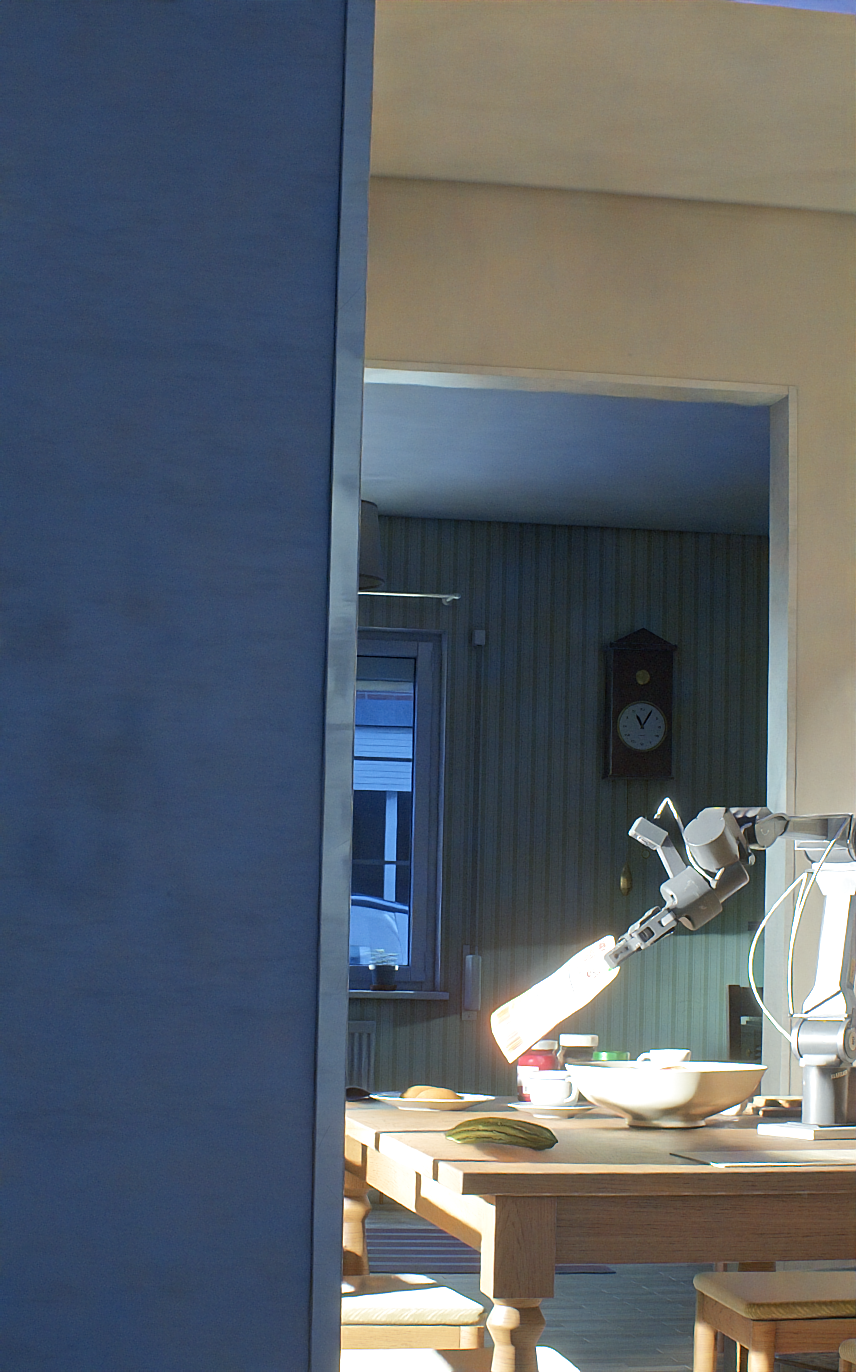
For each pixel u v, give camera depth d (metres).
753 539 10.905
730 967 10.704
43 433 1.758
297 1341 1.723
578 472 9.587
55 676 1.743
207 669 1.760
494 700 10.654
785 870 5.916
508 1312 3.080
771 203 6.052
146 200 1.785
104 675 1.748
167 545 1.764
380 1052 10.433
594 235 5.999
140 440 1.768
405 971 10.586
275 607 1.772
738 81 5.185
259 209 1.798
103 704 1.746
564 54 5.060
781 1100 4.198
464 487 9.956
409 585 10.645
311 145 1.809
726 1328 4.296
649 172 5.840
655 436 8.880
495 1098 4.575
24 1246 1.700
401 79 5.238
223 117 1.800
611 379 5.964
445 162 5.808
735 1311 4.240
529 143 5.651
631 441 8.979
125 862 1.738
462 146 5.686
